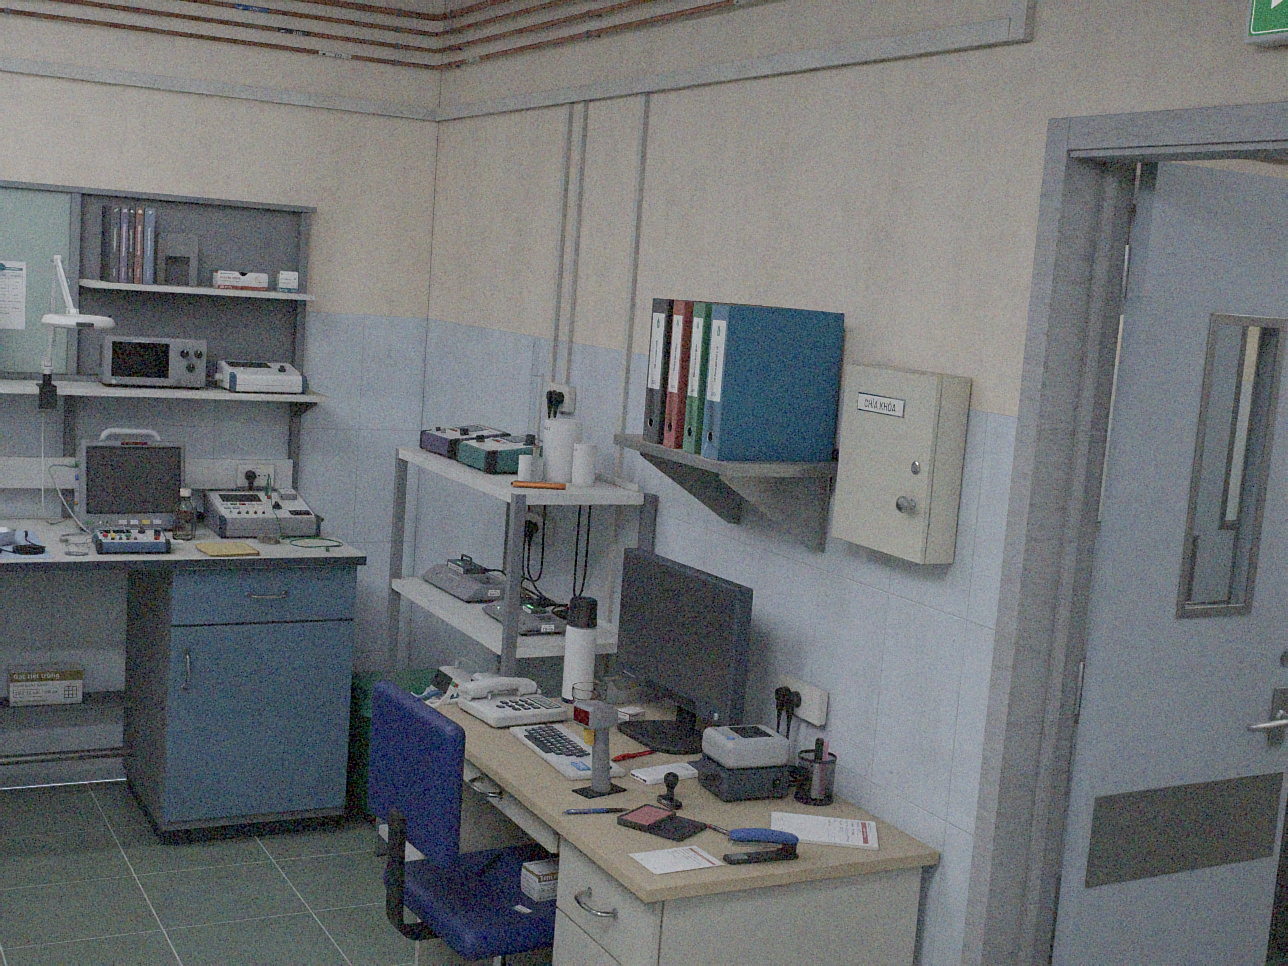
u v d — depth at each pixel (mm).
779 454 3391
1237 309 3024
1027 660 2965
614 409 4396
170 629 4720
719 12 3909
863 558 3376
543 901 3440
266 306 5397
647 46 4236
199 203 5241
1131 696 3039
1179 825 3160
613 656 4397
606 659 4417
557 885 3454
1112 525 2963
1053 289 2862
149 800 4976
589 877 3103
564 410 4618
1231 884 3268
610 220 4424
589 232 4539
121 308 5182
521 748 3606
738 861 2987
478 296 5268
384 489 5704
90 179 5096
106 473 4941
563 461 4238
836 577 3463
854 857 3070
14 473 5046
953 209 3121
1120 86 2731
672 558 4105
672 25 4116
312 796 4998
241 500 5177
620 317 4369
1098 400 2951
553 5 4667
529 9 4807
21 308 5024
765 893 2975
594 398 4505
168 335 5263
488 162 5196
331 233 5480
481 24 5148
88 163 5086
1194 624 3096
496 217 5136
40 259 5030
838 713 3455
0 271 4980
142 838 4906
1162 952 3194
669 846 3056
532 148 4889
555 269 4703
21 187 4955
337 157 5450
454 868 3590
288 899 4528
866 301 3372
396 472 4755
